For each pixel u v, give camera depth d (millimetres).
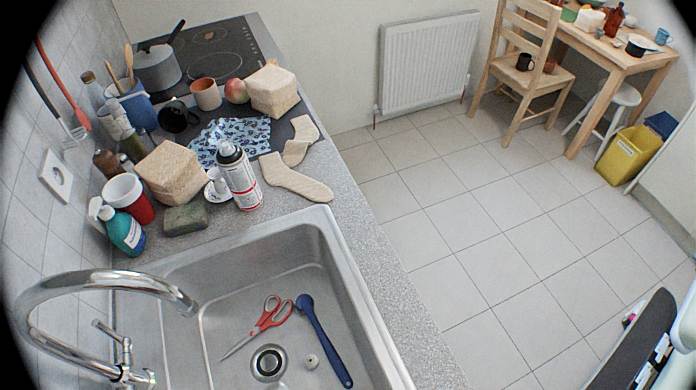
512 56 2109
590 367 1363
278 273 856
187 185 758
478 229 1823
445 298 1583
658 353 881
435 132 2321
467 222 1852
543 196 1962
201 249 710
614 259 1692
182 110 911
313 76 1902
